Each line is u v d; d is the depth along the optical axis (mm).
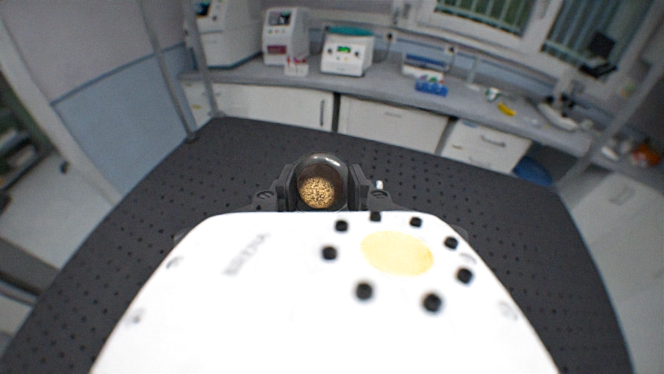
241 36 1004
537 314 382
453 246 53
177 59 1001
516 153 890
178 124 1164
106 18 542
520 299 415
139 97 845
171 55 950
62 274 357
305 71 944
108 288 369
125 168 862
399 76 1058
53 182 1471
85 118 605
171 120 1100
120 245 454
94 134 663
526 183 742
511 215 614
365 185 111
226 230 62
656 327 475
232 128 878
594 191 852
